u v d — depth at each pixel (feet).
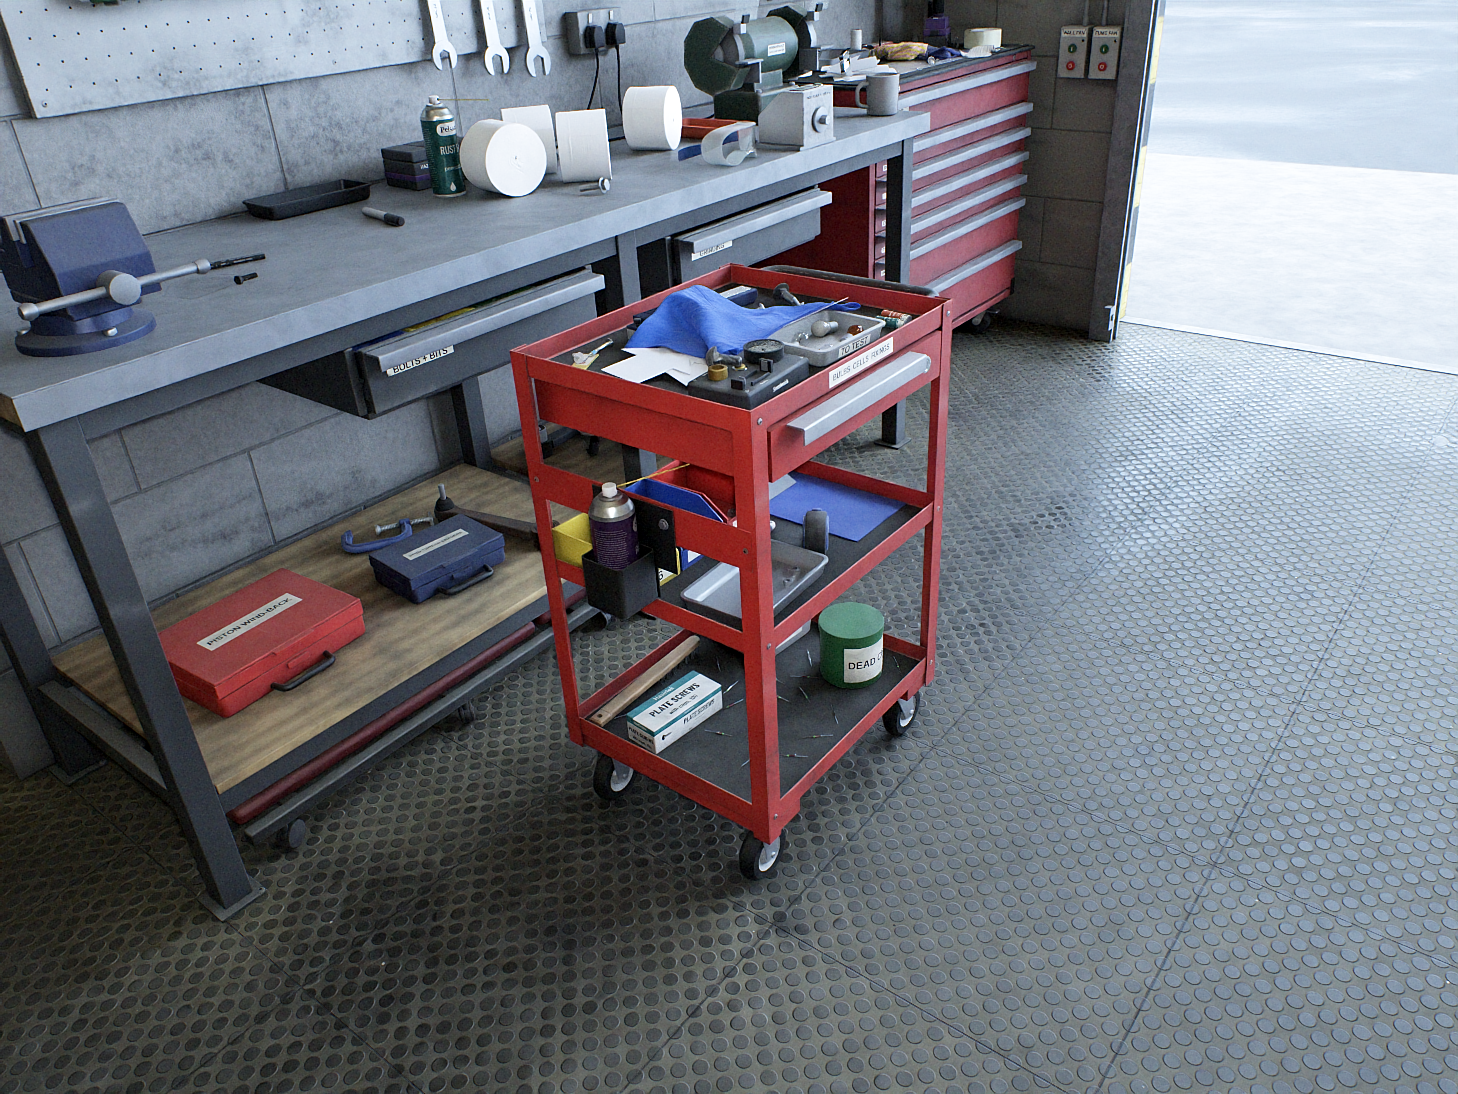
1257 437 10.118
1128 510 9.039
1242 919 5.384
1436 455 9.614
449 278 5.658
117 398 4.510
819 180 8.225
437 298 5.779
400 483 8.439
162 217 6.527
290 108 6.962
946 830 6.007
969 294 11.891
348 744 6.469
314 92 7.058
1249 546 8.443
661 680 6.458
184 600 7.108
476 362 6.006
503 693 7.301
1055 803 6.143
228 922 5.702
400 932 5.585
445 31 7.535
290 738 5.811
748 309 5.584
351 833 6.226
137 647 4.977
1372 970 5.093
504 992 5.236
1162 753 6.456
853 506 6.048
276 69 6.759
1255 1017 4.912
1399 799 6.033
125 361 4.500
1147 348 12.259
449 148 6.892
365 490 8.200
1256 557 8.299
